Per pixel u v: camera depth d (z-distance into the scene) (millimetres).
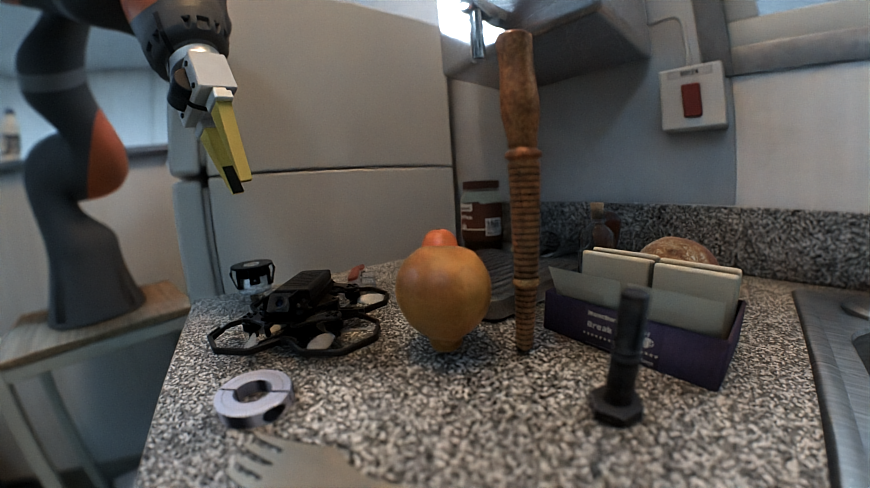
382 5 965
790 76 219
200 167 445
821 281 212
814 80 197
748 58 252
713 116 287
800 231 230
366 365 209
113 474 720
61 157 415
